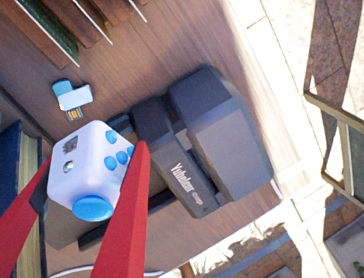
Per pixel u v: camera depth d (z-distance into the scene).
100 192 0.161
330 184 1.652
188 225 0.436
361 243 1.926
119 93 0.314
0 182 0.237
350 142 1.295
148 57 0.303
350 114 1.198
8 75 0.278
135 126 0.302
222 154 0.289
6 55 0.269
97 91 0.307
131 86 0.313
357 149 1.278
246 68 0.335
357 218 2.038
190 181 0.302
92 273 0.112
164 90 0.324
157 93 0.324
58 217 0.357
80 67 0.291
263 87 0.352
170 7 0.284
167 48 0.303
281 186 0.444
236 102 0.270
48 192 0.163
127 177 0.152
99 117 0.321
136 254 0.121
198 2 0.288
